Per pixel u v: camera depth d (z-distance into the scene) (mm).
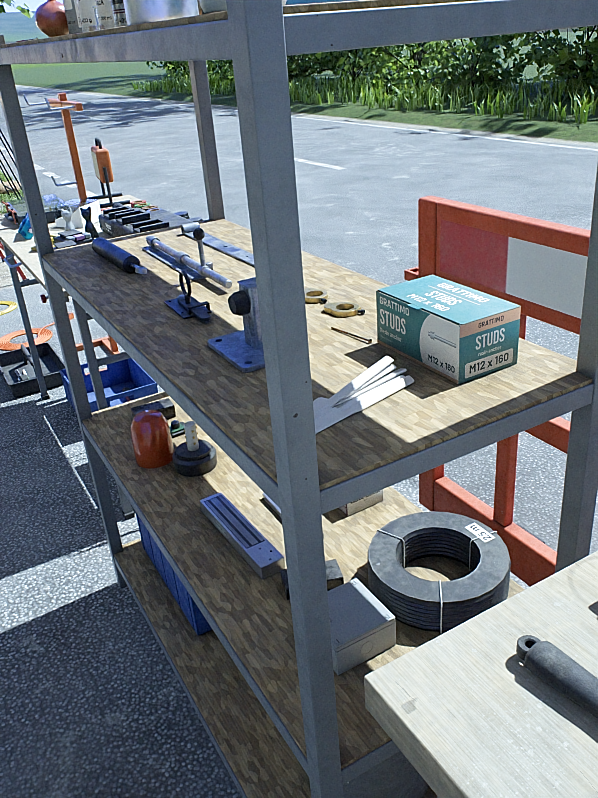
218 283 1311
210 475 1550
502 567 1135
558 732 564
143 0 922
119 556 2004
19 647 1889
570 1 665
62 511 2431
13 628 1953
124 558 1995
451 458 808
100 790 1508
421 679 619
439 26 605
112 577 2110
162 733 1622
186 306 1198
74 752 1595
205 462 1543
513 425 842
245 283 1006
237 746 1441
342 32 564
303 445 691
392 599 1118
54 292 1677
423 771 574
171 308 1238
